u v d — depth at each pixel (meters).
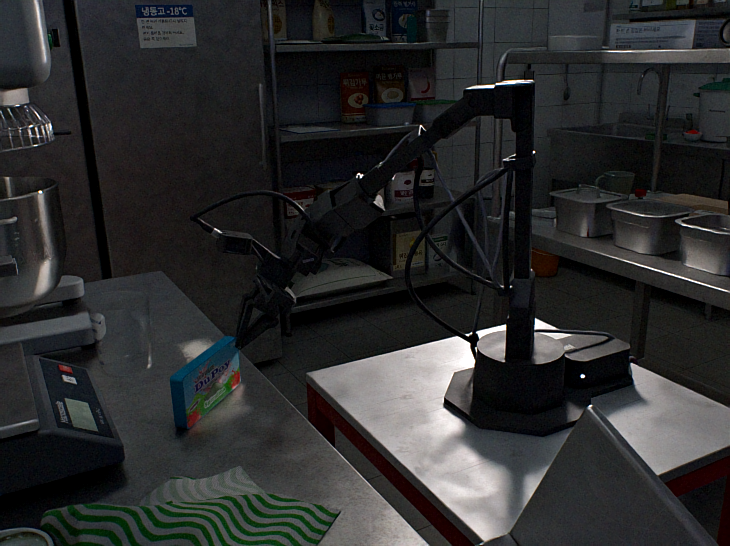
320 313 3.812
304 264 1.006
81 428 0.822
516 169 0.894
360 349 3.337
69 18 2.542
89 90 2.493
